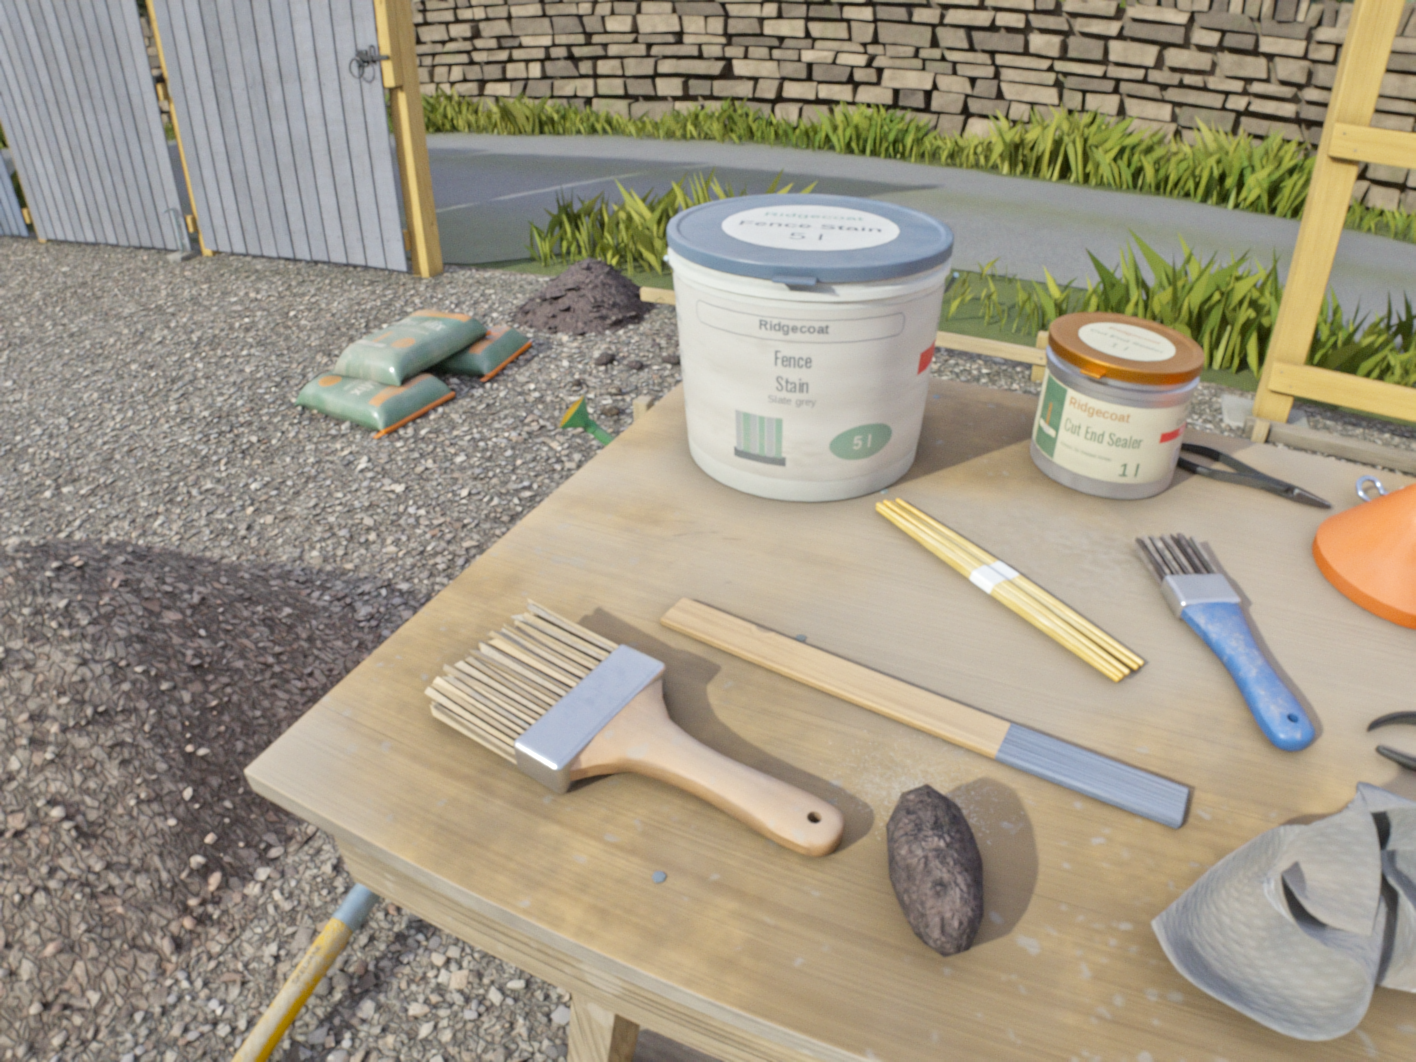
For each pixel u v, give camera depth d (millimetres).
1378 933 316
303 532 2134
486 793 468
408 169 3618
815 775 478
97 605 1361
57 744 1203
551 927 399
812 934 395
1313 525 676
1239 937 371
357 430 2605
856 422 675
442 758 489
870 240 658
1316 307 2319
